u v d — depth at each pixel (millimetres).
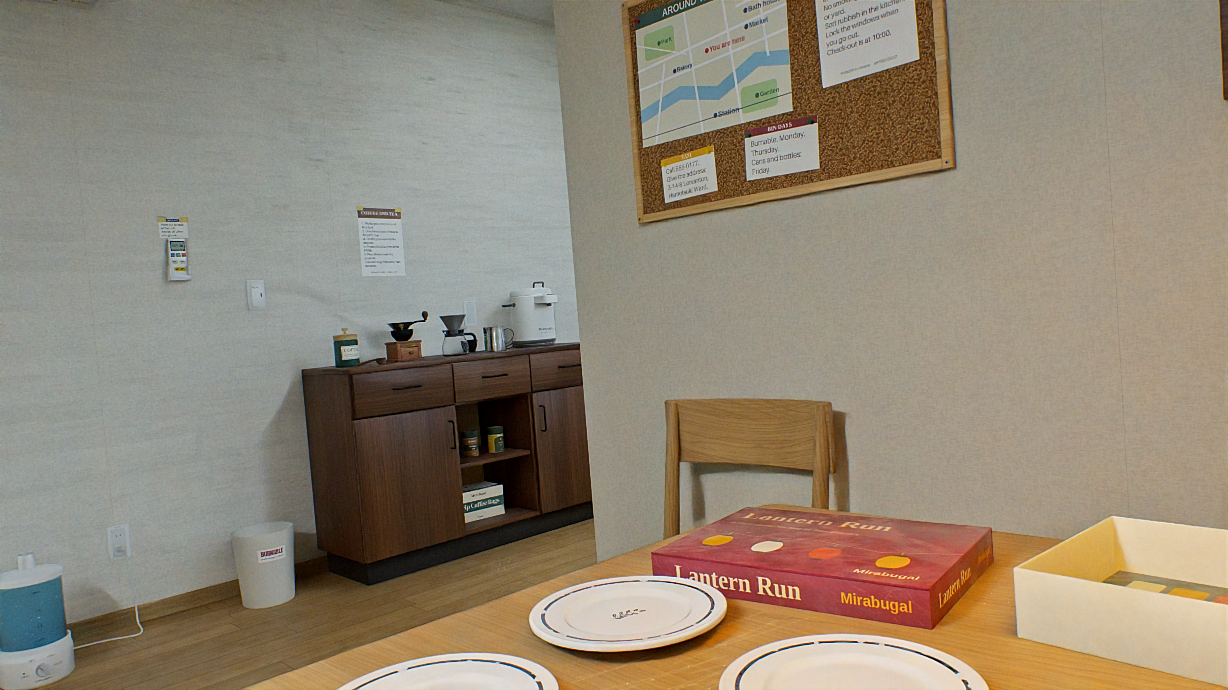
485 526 3626
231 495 3309
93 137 3018
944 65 1430
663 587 766
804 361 1692
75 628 2938
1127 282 1275
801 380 1700
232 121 3351
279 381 3450
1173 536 709
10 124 2851
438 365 3467
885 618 680
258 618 3011
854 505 1637
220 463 3284
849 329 1614
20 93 2873
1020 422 1403
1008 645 620
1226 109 1172
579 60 2083
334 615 2980
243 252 3366
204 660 2651
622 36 1973
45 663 2536
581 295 2147
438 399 3462
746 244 1770
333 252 3624
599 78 2039
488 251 4177
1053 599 611
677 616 704
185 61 3237
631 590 769
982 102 1405
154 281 3141
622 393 2070
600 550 2174
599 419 2137
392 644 717
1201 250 1205
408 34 3903
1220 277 1192
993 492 1444
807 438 1641
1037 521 1396
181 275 3180
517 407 3866
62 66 2959
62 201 2948
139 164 3118
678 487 1821
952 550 746
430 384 3438
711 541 834
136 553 3076
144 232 3123
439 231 3988
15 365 2842
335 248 3631
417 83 3928
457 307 4045
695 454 1826
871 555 750
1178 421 1242
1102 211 1291
